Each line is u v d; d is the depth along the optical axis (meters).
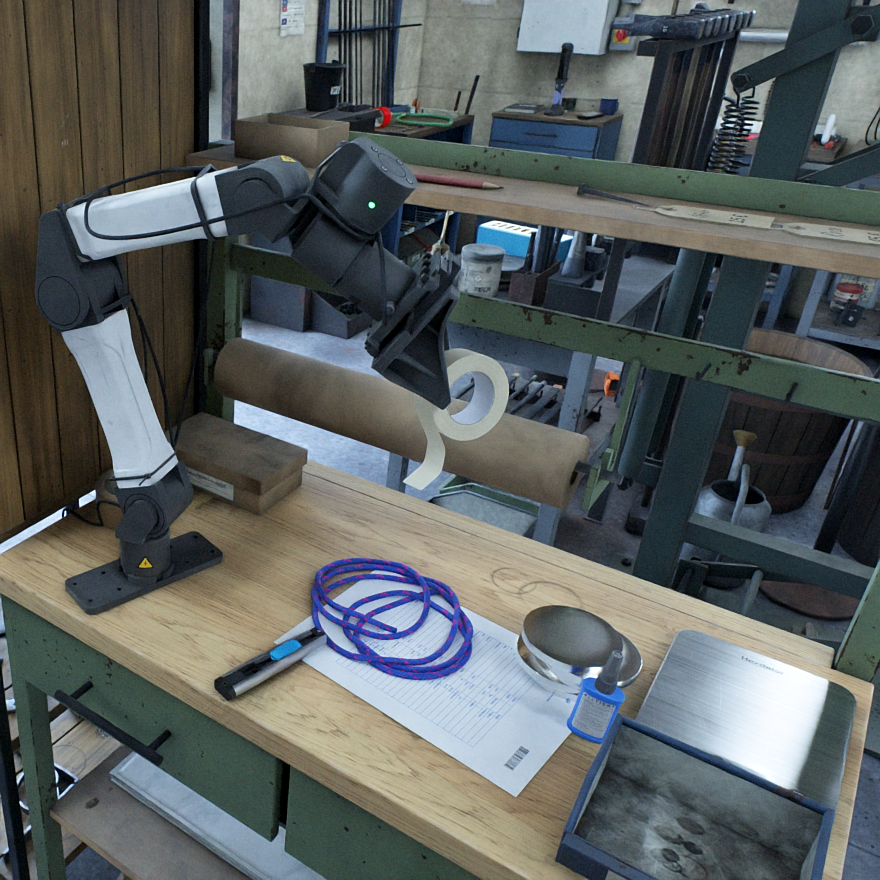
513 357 2.281
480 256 2.129
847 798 0.811
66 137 1.071
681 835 0.772
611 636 0.931
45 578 1.105
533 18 4.611
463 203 0.938
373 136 1.106
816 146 3.927
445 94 5.230
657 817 0.788
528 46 4.676
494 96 5.059
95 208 0.887
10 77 0.981
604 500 2.807
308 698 0.923
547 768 0.842
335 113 4.140
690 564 2.457
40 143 1.042
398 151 1.092
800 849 0.744
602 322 0.998
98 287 0.943
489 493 2.765
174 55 1.175
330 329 4.301
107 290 0.958
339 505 1.256
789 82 1.783
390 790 0.819
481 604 1.060
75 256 0.911
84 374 0.989
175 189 0.840
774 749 0.839
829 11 1.704
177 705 0.996
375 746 0.866
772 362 0.903
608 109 4.619
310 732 0.882
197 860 1.273
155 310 1.304
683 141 2.154
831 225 0.827
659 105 1.781
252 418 3.512
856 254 0.743
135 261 1.236
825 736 0.853
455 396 2.644
